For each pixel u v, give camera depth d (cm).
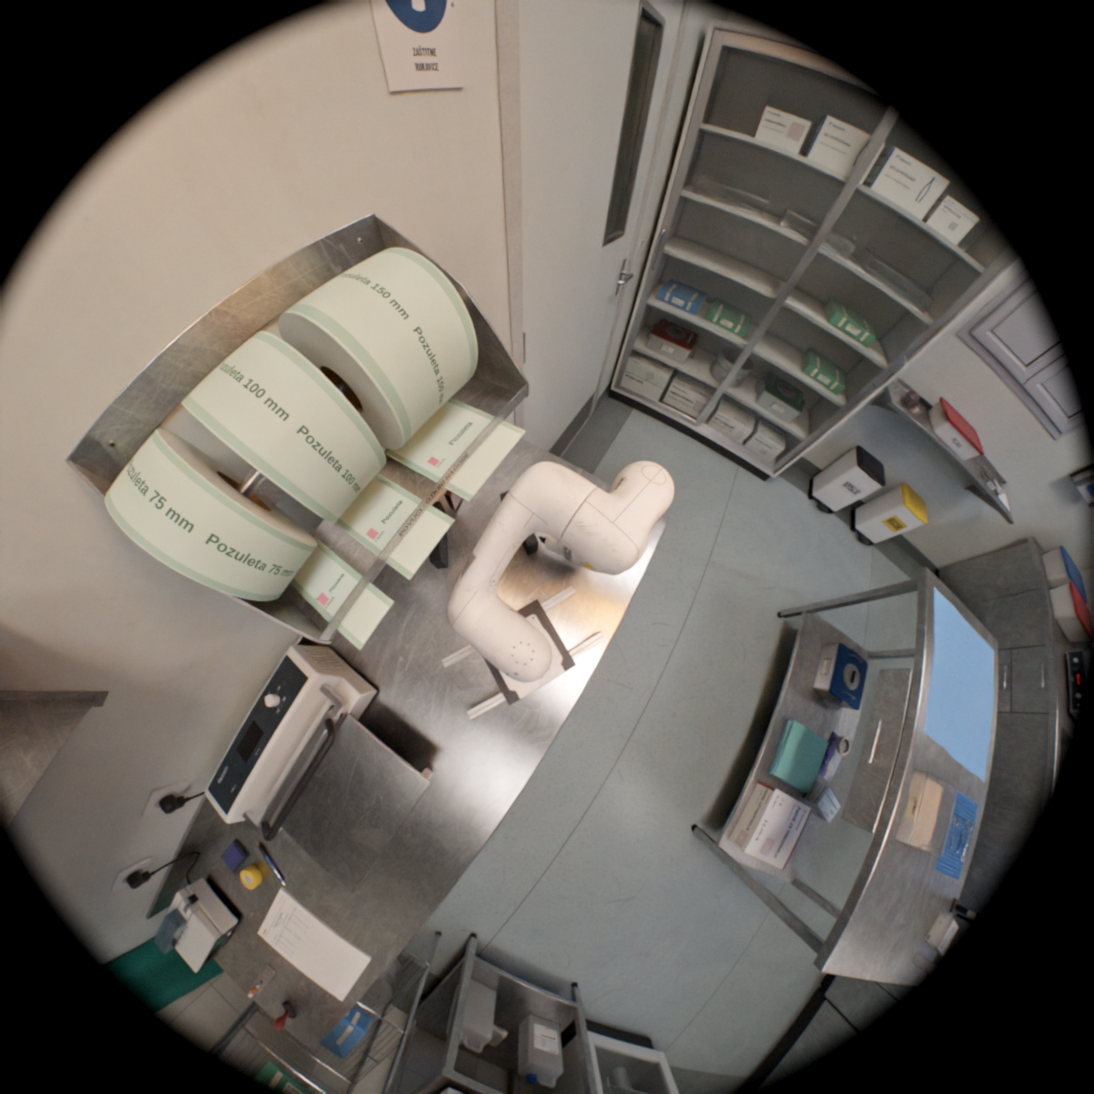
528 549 66.0
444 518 36.3
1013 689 63.8
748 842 85.0
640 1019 72.9
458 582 36.1
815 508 175.8
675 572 161.5
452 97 19.3
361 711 57.0
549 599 65.4
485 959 92.1
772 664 141.3
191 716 37.0
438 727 58.3
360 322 20.8
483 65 17.3
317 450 21.8
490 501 76.5
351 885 39.1
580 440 194.1
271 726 44.3
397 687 61.2
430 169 25.9
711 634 148.9
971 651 54.9
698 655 145.4
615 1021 73.7
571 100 29.3
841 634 123.6
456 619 36.6
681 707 136.7
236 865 42.9
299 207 18.9
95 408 13.8
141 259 11.1
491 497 76.9
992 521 92.8
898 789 45.2
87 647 19.0
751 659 143.0
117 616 22.1
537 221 48.6
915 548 153.4
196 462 17.9
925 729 49.2
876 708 66.1
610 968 88.1
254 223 16.7
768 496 178.9
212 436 26.0
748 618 151.0
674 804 119.8
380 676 62.0
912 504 121.8
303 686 47.2
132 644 24.7
